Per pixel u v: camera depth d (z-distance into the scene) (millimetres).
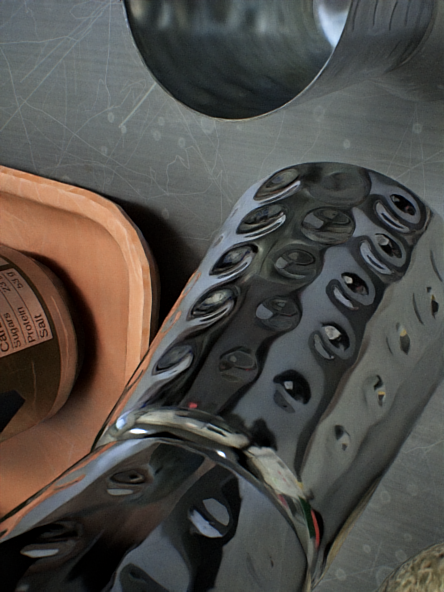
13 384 249
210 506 76
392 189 121
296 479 85
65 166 277
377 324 103
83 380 292
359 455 94
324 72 124
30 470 319
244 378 90
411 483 236
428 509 235
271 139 234
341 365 96
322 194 118
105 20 255
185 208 255
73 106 269
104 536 69
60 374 267
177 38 149
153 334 240
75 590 63
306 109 226
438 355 115
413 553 241
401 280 110
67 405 300
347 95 219
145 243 234
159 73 141
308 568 84
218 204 249
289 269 106
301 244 108
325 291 102
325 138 225
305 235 110
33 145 283
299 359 94
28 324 255
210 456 84
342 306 102
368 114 217
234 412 86
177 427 85
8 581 63
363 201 117
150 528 71
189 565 69
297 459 86
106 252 273
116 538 69
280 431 87
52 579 63
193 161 250
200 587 68
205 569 70
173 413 86
